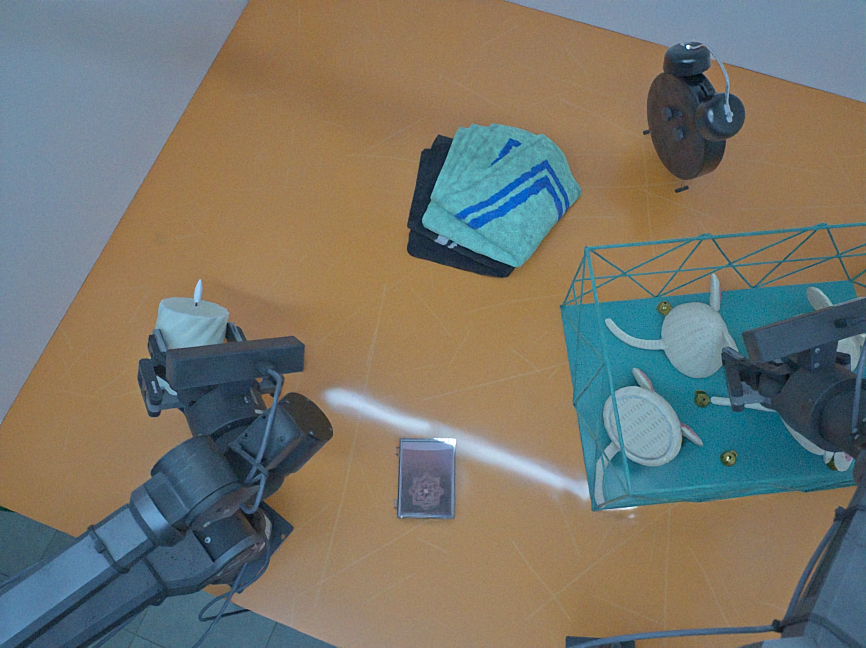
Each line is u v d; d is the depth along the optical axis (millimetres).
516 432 871
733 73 1049
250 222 973
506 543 827
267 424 591
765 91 1038
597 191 984
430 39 1076
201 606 1661
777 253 950
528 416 878
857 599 428
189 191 991
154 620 1652
